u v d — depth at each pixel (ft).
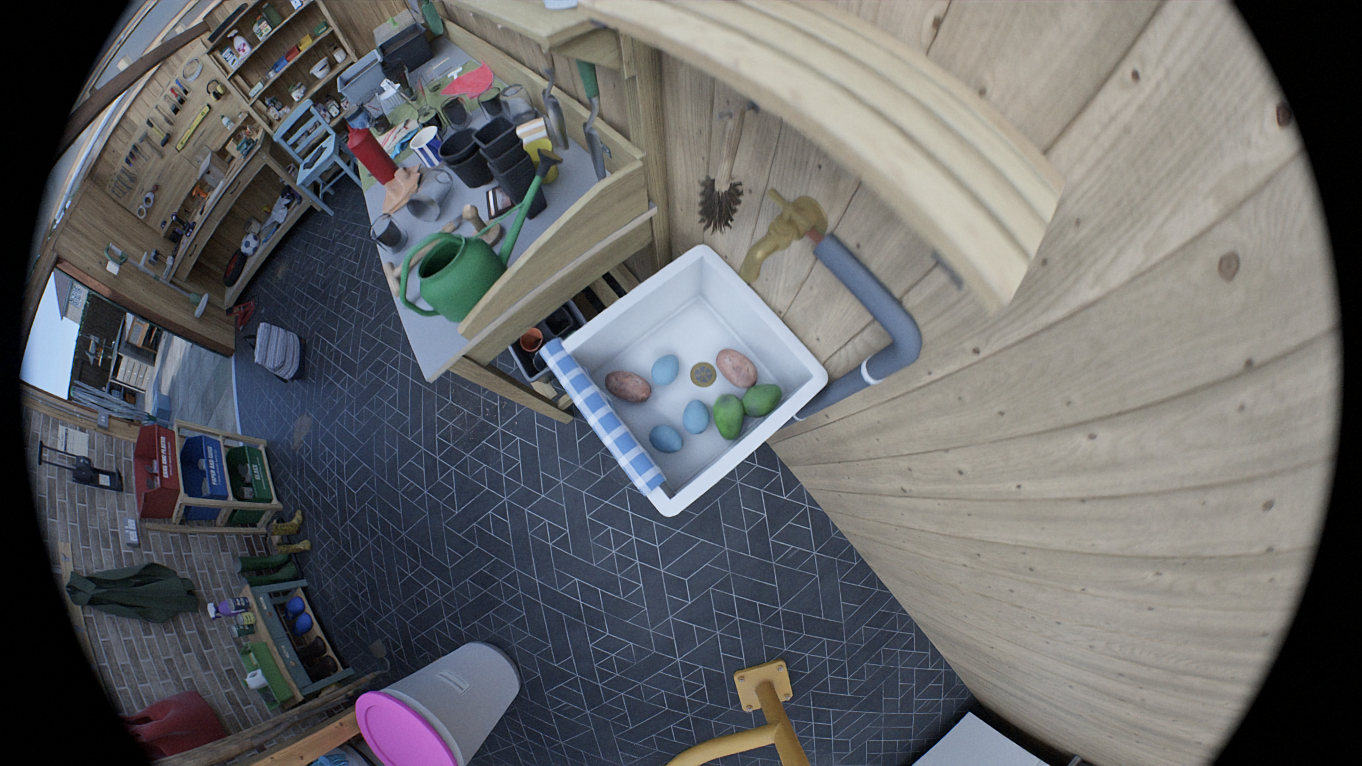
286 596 3.819
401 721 1.924
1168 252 0.314
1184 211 0.226
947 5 0.453
